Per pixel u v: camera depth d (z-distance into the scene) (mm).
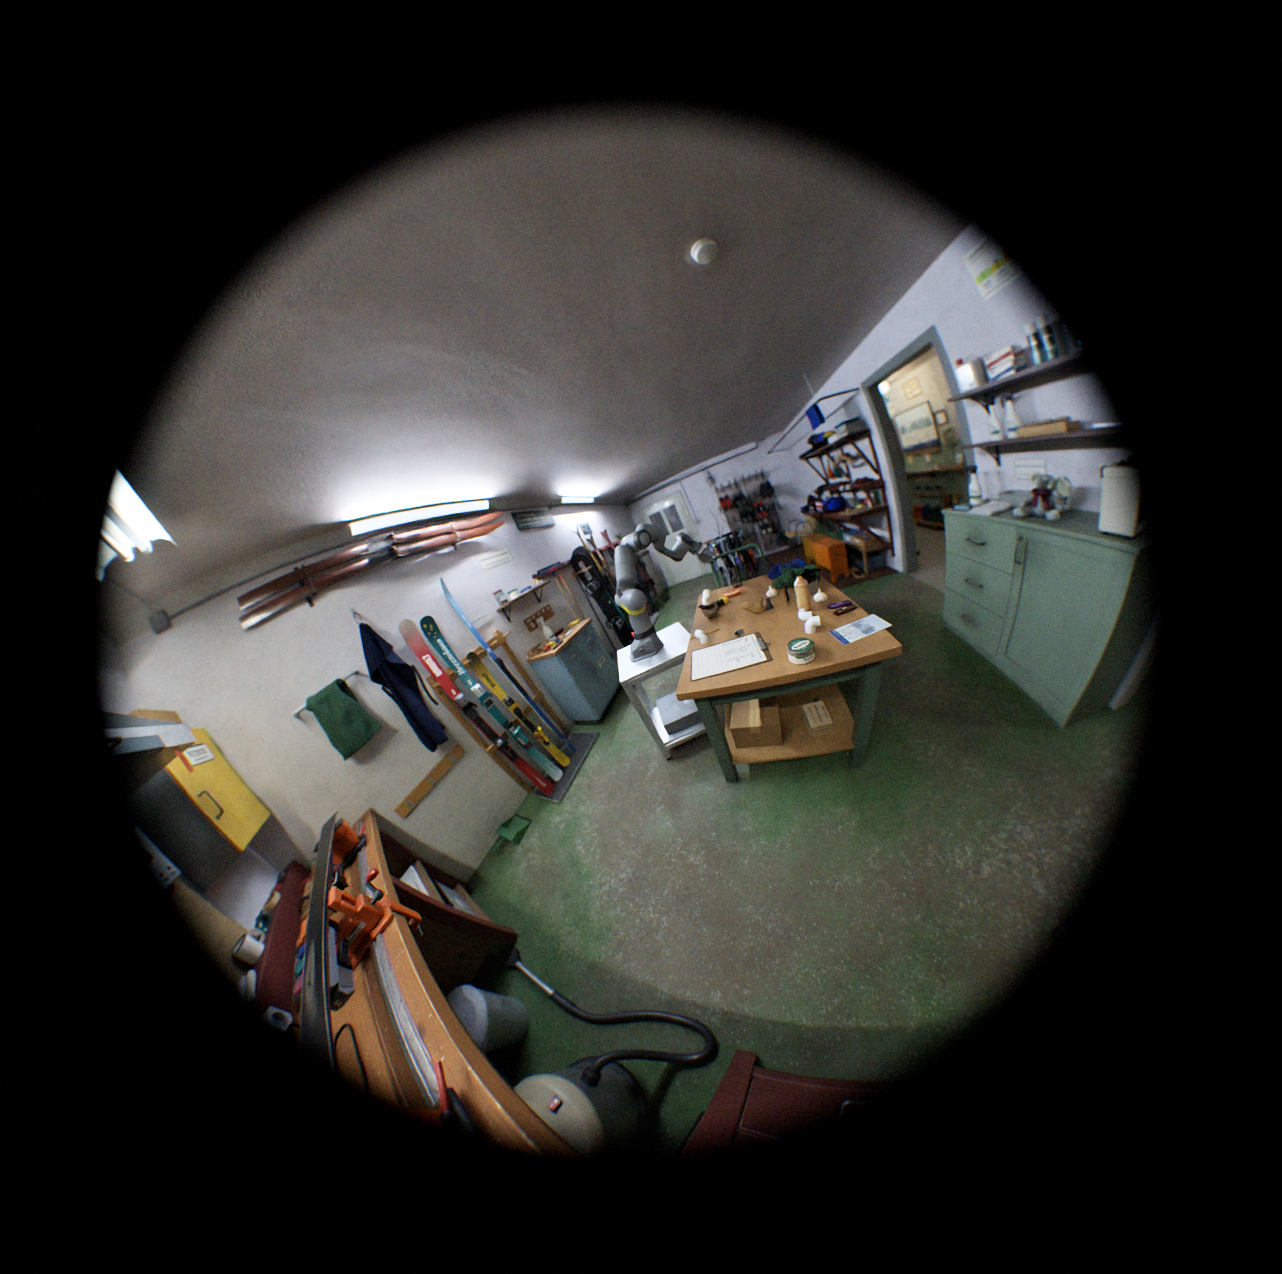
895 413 1655
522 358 632
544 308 428
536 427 1206
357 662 895
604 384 1046
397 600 1172
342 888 211
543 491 2365
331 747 655
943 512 700
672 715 1468
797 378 1381
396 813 808
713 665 893
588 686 2060
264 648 448
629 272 354
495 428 1013
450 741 1268
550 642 1985
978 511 456
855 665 556
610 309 519
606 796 1358
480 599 1746
